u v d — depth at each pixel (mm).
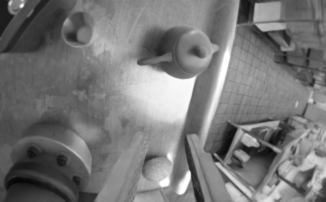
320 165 1718
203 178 65
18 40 81
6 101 124
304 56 1344
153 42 206
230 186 1335
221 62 230
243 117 1948
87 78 181
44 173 103
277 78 2169
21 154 119
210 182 60
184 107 273
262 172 1630
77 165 165
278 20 870
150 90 231
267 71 1906
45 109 162
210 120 261
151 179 257
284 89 2522
